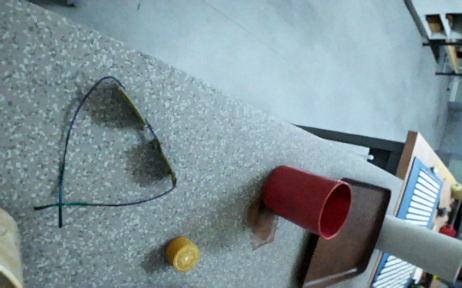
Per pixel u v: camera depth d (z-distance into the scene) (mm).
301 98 1829
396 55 2677
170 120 280
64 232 237
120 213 267
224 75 1404
